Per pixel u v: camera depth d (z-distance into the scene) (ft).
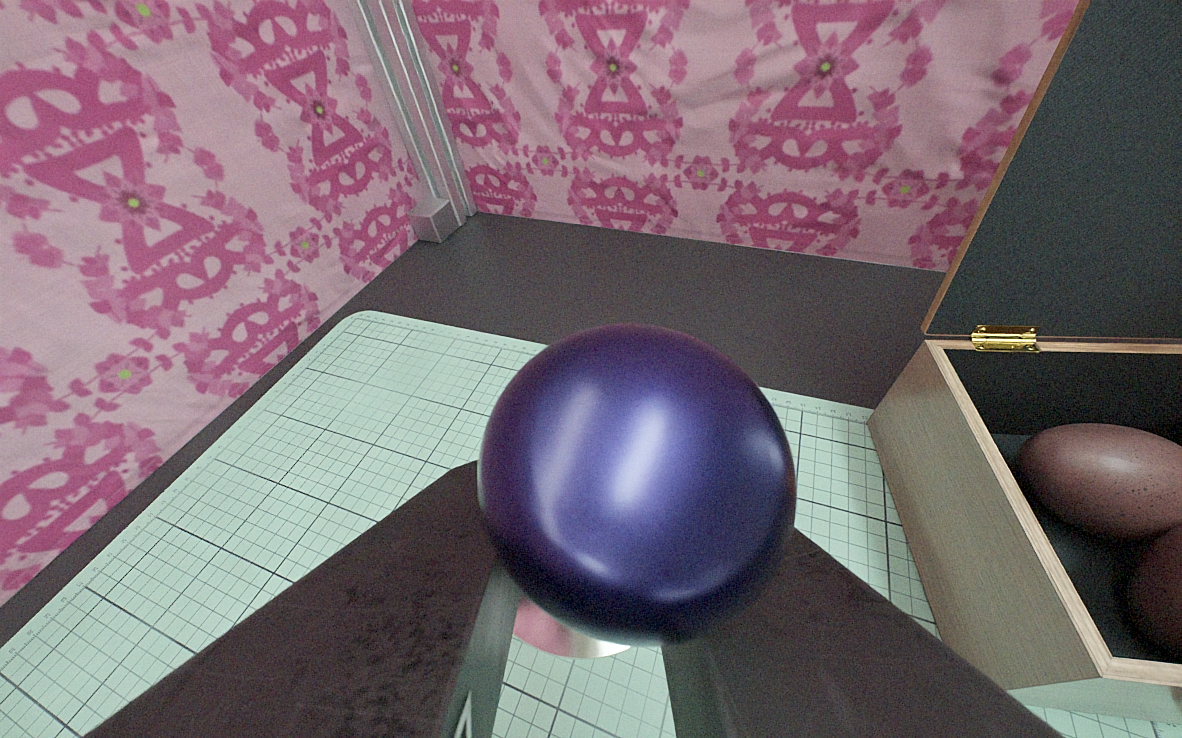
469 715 0.164
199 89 1.020
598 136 1.403
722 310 1.283
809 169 1.232
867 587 0.197
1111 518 0.685
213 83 1.041
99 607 0.893
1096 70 0.529
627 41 1.179
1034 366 0.761
